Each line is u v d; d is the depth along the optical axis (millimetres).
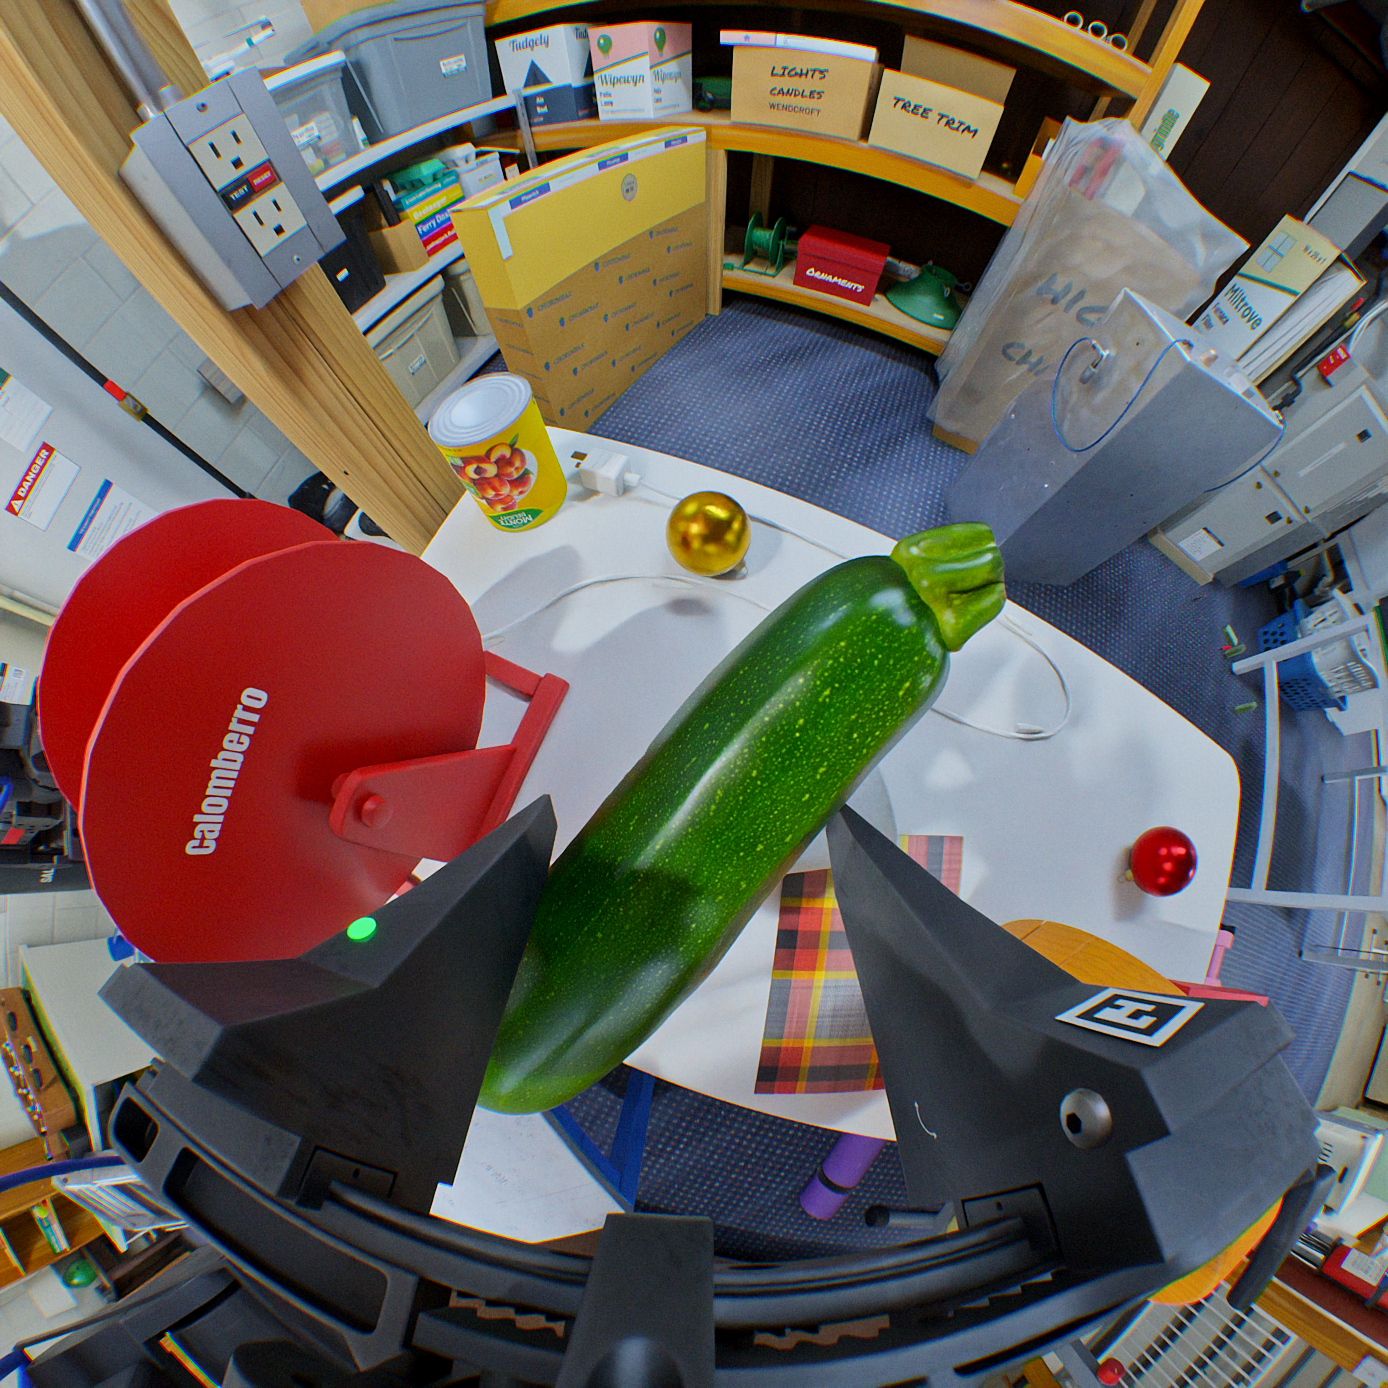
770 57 411
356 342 197
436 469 339
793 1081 224
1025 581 1121
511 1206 251
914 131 505
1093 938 109
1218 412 368
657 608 300
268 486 1074
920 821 265
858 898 74
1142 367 407
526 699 286
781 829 68
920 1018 50
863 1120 215
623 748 278
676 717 81
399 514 325
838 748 64
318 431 214
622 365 1196
